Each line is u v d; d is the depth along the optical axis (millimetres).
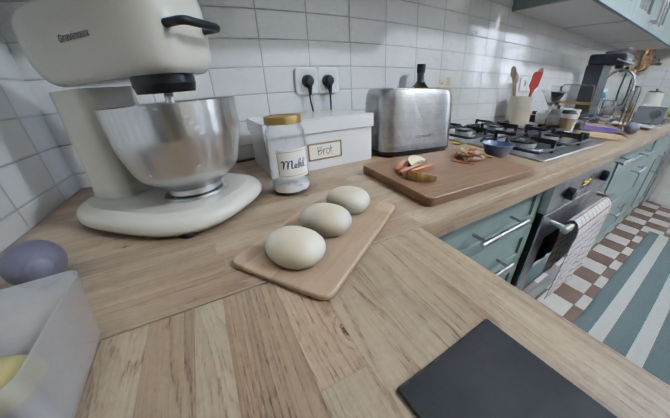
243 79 682
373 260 305
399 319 226
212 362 190
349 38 780
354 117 630
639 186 1734
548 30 1277
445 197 437
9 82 418
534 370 172
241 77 677
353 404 163
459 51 1025
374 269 290
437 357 191
